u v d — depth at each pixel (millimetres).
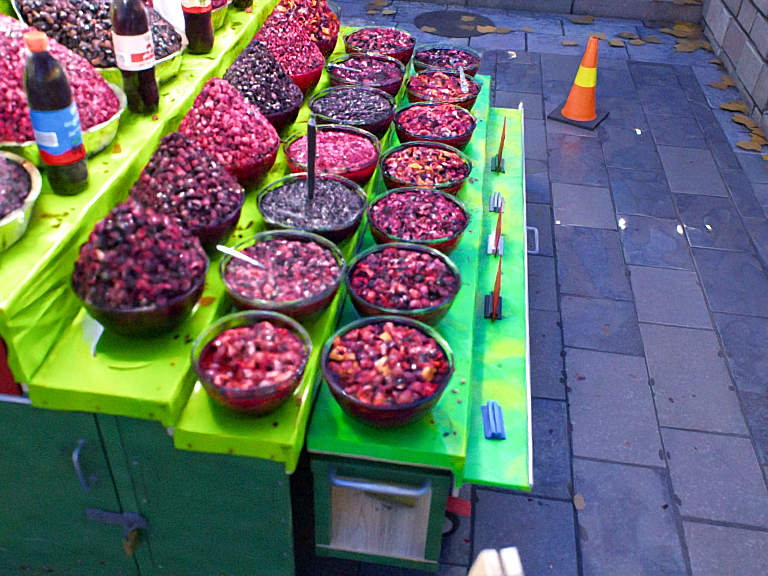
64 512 1631
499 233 2214
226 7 2401
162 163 1598
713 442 2381
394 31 2813
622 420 2440
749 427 2439
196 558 1673
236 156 1838
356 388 1485
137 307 1392
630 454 2328
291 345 1459
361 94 2353
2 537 1727
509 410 1780
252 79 2057
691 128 4232
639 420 2443
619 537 2090
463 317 1863
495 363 1906
